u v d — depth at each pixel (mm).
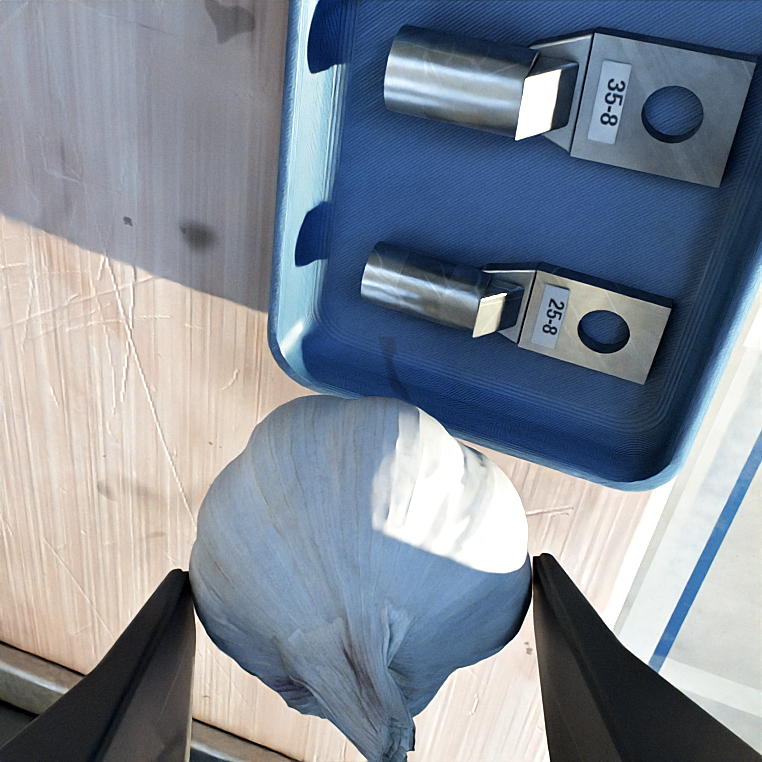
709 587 1342
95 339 225
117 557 268
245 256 199
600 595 218
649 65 146
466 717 257
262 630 139
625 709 120
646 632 1423
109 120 191
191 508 247
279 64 173
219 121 183
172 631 146
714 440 1212
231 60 176
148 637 140
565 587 148
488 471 148
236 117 182
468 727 259
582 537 210
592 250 169
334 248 185
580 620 139
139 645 138
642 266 167
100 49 183
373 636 134
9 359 238
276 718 286
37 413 246
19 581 290
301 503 138
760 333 1113
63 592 286
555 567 154
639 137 153
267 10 169
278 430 145
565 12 149
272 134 181
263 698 282
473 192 170
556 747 146
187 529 252
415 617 136
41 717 123
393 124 168
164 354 221
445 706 257
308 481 139
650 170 155
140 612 147
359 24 160
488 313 172
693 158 152
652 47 145
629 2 145
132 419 236
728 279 160
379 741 133
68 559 276
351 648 133
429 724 264
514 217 170
